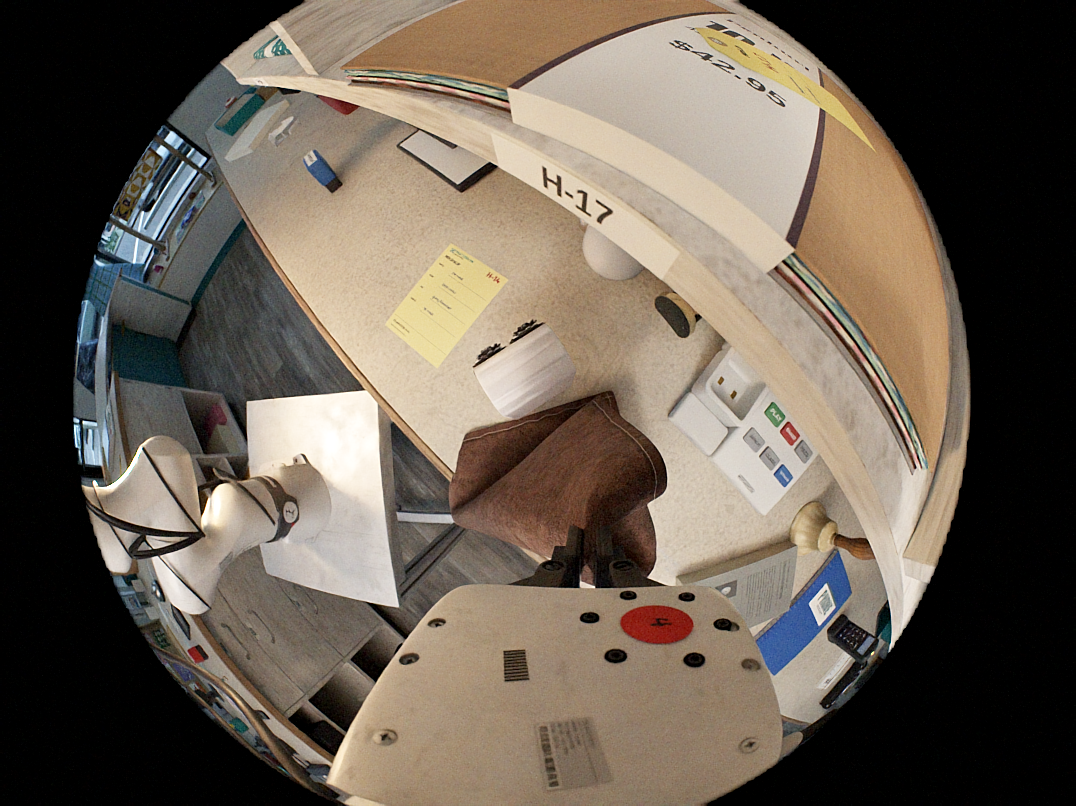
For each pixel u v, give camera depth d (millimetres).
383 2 65
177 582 200
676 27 57
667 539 360
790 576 304
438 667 59
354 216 447
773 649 305
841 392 56
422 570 673
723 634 61
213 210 1283
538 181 82
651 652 59
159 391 911
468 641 70
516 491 265
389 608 1292
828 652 287
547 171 75
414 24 70
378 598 541
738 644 55
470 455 381
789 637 304
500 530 260
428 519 1171
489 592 100
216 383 1523
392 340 417
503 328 403
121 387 642
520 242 411
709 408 348
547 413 385
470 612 86
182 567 215
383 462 574
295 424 590
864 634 199
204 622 486
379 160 455
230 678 409
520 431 386
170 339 1438
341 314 430
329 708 837
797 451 306
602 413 290
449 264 418
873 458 53
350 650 910
